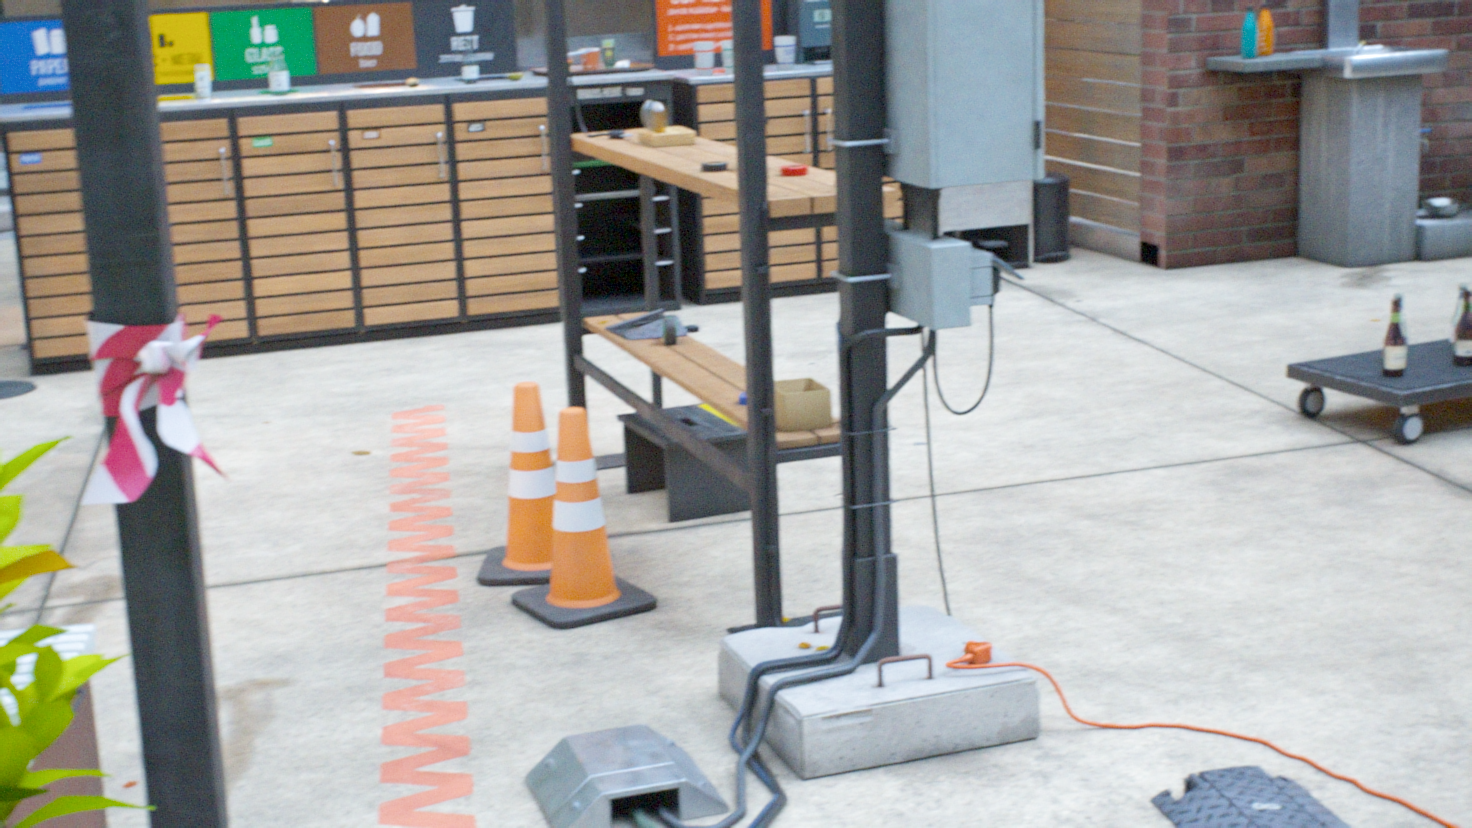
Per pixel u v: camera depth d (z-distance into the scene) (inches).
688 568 193.84
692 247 329.17
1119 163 354.97
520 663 170.35
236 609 187.31
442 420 257.58
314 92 306.04
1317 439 231.10
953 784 143.01
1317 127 341.31
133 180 73.55
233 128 296.74
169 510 76.33
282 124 297.58
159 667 77.58
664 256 328.09
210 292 299.22
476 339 308.86
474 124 306.74
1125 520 203.36
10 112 291.37
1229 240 346.26
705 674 166.09
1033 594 182.34
